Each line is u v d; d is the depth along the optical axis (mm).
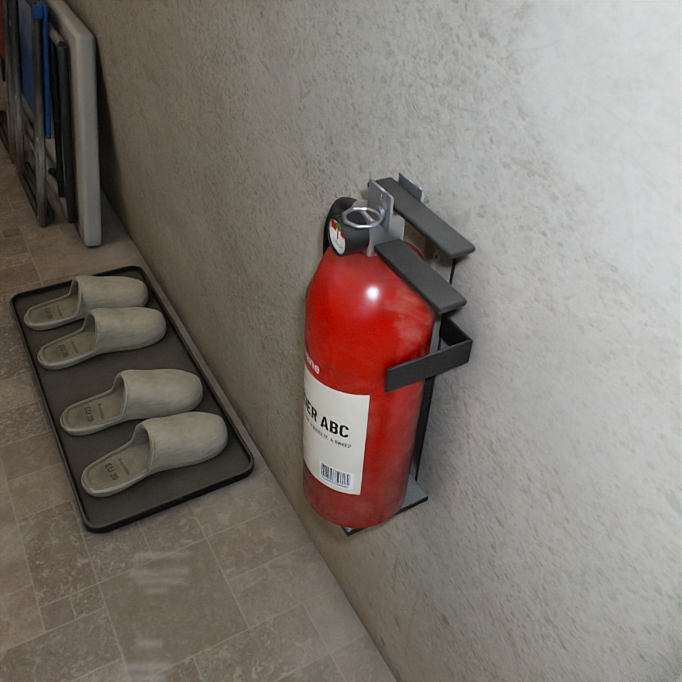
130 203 1714
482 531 675
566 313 487
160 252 1576
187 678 1008
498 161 503
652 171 393
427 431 714
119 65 1407
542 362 524
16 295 1608
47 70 1635
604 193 427
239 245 1071
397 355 564
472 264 566
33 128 2092
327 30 658
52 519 1194
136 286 1600
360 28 609
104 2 1366
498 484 626
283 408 1114
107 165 1835
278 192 876
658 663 508
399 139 606
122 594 1099
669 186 386
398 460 660
